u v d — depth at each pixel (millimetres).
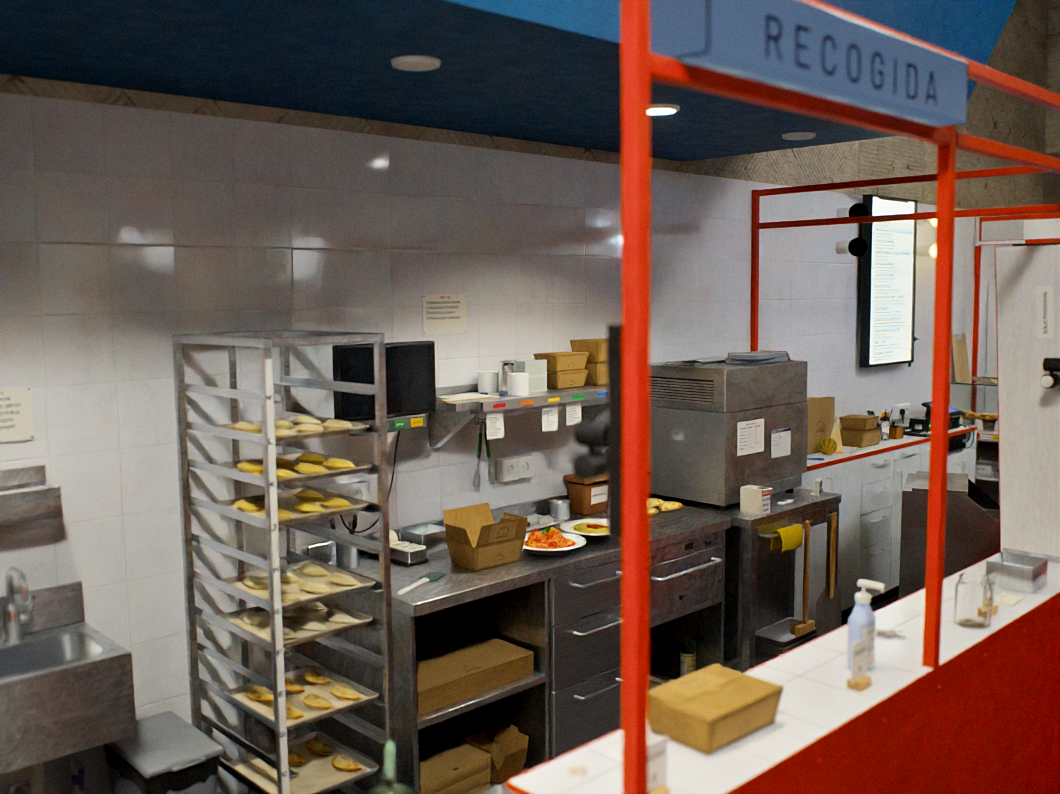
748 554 4058
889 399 6205
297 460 3085
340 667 3300
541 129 3707
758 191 5014
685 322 4741
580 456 1565
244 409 3204
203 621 3152
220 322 3128
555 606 3388
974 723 2457
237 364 3177
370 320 3515
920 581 4910
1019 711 2671
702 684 1998
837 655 2366
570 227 4169
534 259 4039
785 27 1583
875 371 6056
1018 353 3095
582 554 3517
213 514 3153
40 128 2720
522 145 3954
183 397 2994
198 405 3095
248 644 3267
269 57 2531
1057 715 2895
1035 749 2784
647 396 1499
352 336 2778
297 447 3347
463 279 3793
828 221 4745
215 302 3112
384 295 3549
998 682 2548
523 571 3308
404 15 2169
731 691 1965
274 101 3107
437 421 3674
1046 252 2971
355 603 3202
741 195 4986
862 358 5835
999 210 4162
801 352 5463
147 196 2941
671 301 4658
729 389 4117
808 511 4324
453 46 2448
